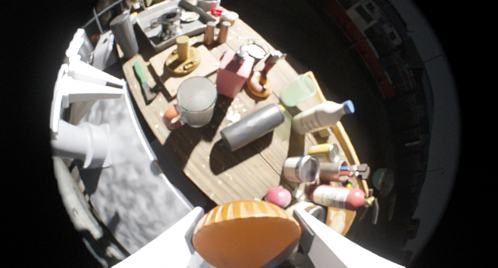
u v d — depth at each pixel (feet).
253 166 1.269
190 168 1.024
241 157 1.239
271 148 1.391
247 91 1.411
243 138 1.055
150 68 0.979
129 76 0.849
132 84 0.867
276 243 0.168
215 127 1.194
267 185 1.286
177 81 1.051
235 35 1.530
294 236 0.172
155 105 0.975
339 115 1.026
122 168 0.669
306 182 1.101
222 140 1.197
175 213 0.809
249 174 1.235
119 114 0.726
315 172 1.183
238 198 1.138
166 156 2.173
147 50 0.967
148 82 0.926
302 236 0.178
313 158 1.191
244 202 0.182
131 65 0.861
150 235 0.615
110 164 0.599
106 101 0.643
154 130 0.939
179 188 2.147
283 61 1.782
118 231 0.417
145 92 0.902
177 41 0.789
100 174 0.504
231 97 1.309
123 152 0.705
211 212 0.167
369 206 0.760
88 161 0.336
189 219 0.180
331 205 1.128
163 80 0.989
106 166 0.570
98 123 0.572
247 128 1.069
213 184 1.077
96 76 0.166
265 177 1.296
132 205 0.629
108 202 0.476
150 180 0.786
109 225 0.372
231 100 1.313
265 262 0.180
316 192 1.379
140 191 0.713
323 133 1.685
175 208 0.823
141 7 1.192
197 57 1.125
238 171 1.198
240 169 1.210
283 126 1.513
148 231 0.621
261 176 1.281
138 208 0.653
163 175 0.861
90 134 0.386
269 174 1.321
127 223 0.528
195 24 1.286
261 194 1.239
